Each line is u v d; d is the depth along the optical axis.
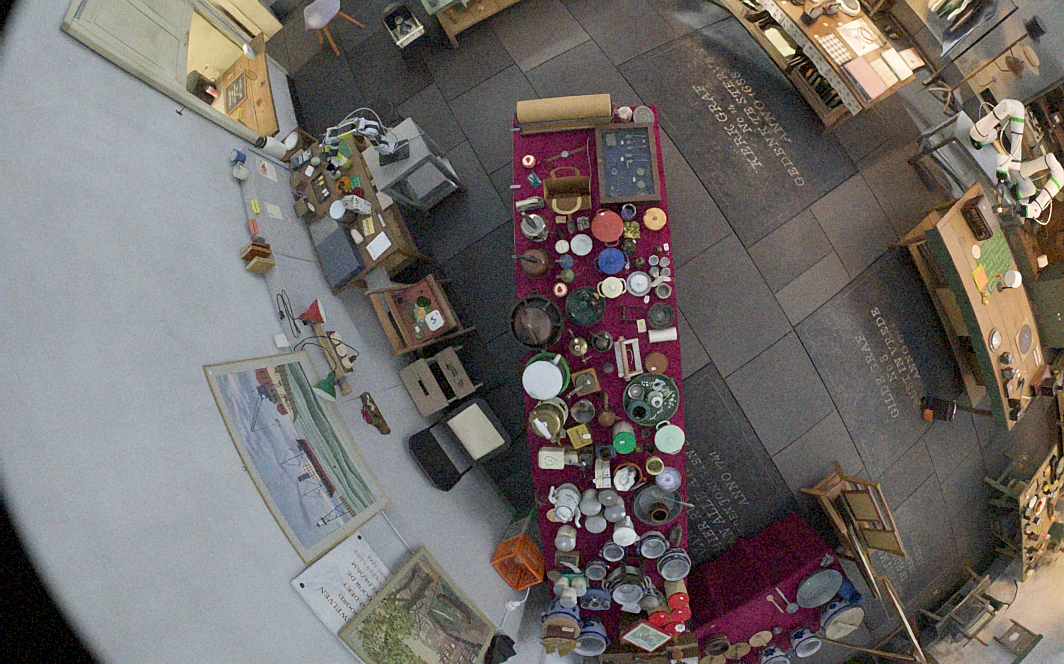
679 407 2.247
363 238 2.355
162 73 1.227
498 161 3.196
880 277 3.090
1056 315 2.666
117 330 0.718
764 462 2.923
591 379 2.108
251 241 1.725
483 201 3.158
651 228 2.279
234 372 1.286
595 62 3.298
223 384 1.194
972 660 1.550
